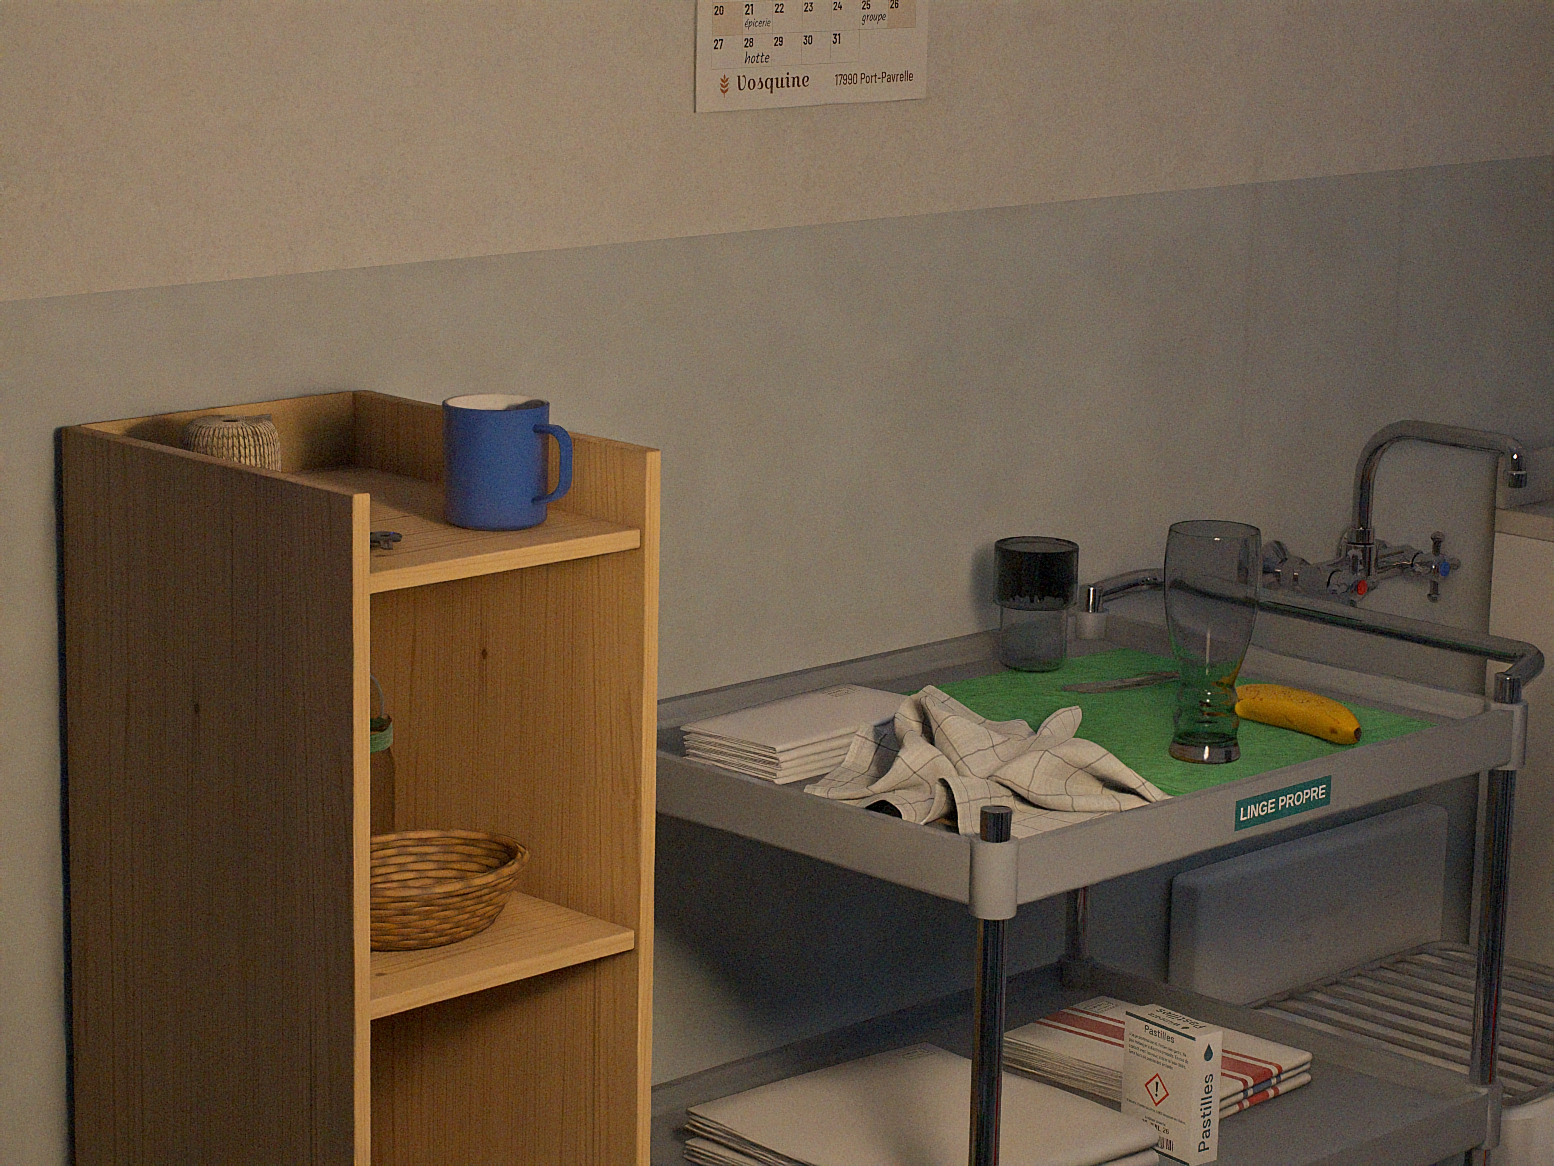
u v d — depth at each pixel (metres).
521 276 3.232
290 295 3.059
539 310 3.253
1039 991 3.765
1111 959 3.978
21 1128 3.006
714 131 3.366
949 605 3.699
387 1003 2.770
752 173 3.409
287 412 3.059
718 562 3.460
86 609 2.917
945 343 3.632
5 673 2.923
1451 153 4.173
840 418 3.544
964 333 3.649
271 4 2.997
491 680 3.026
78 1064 3.012
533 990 3.041
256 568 2.754
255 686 2.774
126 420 2.947
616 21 3.261
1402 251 4.138
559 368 3.281
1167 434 3.898
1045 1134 3.251
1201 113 3.851
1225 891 4.022
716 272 3.397
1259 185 3.938
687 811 3.128
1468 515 4.314
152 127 2.936
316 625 2.712
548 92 3.219
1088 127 3.729
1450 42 4.137
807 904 3.624
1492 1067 3.445
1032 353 3.725
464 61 3.148
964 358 3.655
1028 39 3.644
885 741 3.196
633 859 2.933
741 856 3.547
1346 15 3.996
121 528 2.869
